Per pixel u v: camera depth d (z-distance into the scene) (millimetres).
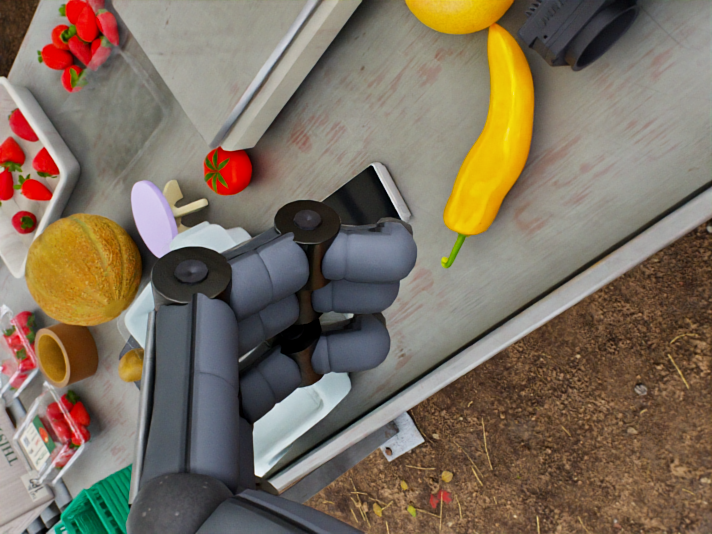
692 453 1467
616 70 571
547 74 605
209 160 817
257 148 827
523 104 587
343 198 748
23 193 1098
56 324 1137
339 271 127
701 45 531
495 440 1750
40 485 1345
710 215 504
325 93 750
